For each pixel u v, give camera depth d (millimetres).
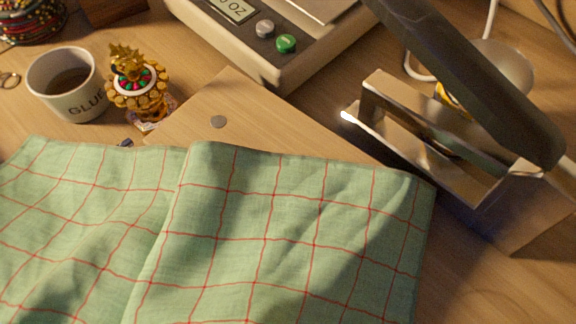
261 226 297
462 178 328
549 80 411
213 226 293
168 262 280
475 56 243
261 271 277
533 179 251
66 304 276
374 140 357
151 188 325
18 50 441
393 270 304
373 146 365
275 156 324
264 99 353
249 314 240
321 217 299
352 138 382
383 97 309
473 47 245
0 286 291
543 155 236
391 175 313
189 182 299
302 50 371
